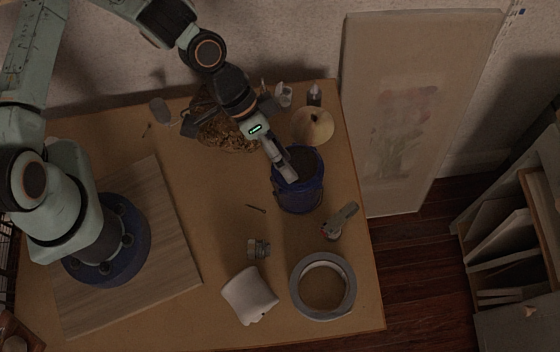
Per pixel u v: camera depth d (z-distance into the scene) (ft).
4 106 1.306
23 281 2.196
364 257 2.174
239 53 2.622
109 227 1.926
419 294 4.325
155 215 2.289
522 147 4.532
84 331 2.006
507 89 3.295
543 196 2.872
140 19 1.235
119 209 2.123
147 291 2.096
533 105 3.589
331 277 2.137
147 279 2.126
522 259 3.314
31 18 1.361
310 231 2.257
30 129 1.386
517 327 3.025
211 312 2.087
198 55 1.327
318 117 2.322
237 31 2.431
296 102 2.644
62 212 1.525
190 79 2.811
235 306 1.919
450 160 4.501
